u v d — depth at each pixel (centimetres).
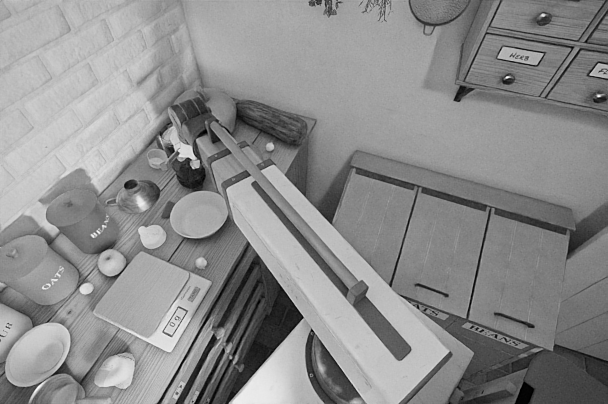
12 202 81.4
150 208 102.2
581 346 155.0
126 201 100.6
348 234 119.3
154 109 118.3
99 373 67.9
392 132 121.4
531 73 70.1
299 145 120.6
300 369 47.4
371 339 35.3
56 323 74.9
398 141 123.3
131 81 104.7
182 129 62.8
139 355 75.3
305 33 106.3
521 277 106.6
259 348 161.8
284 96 128.9
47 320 80.4
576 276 120.4
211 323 93.6
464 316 105.3
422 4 87.4
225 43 121.4
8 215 81.5
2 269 72.0
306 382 46.4
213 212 99.5
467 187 121.0
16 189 81.4
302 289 39.3
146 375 72.7
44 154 85.4
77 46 84.9
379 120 119.8
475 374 142.6
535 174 111.1
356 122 124.5
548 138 100.4
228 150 55.1
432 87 103.0
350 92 115.9
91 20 86.6
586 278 119.4
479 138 109.4
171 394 82.4
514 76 71.8
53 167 88.7
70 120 89.3
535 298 104.1
